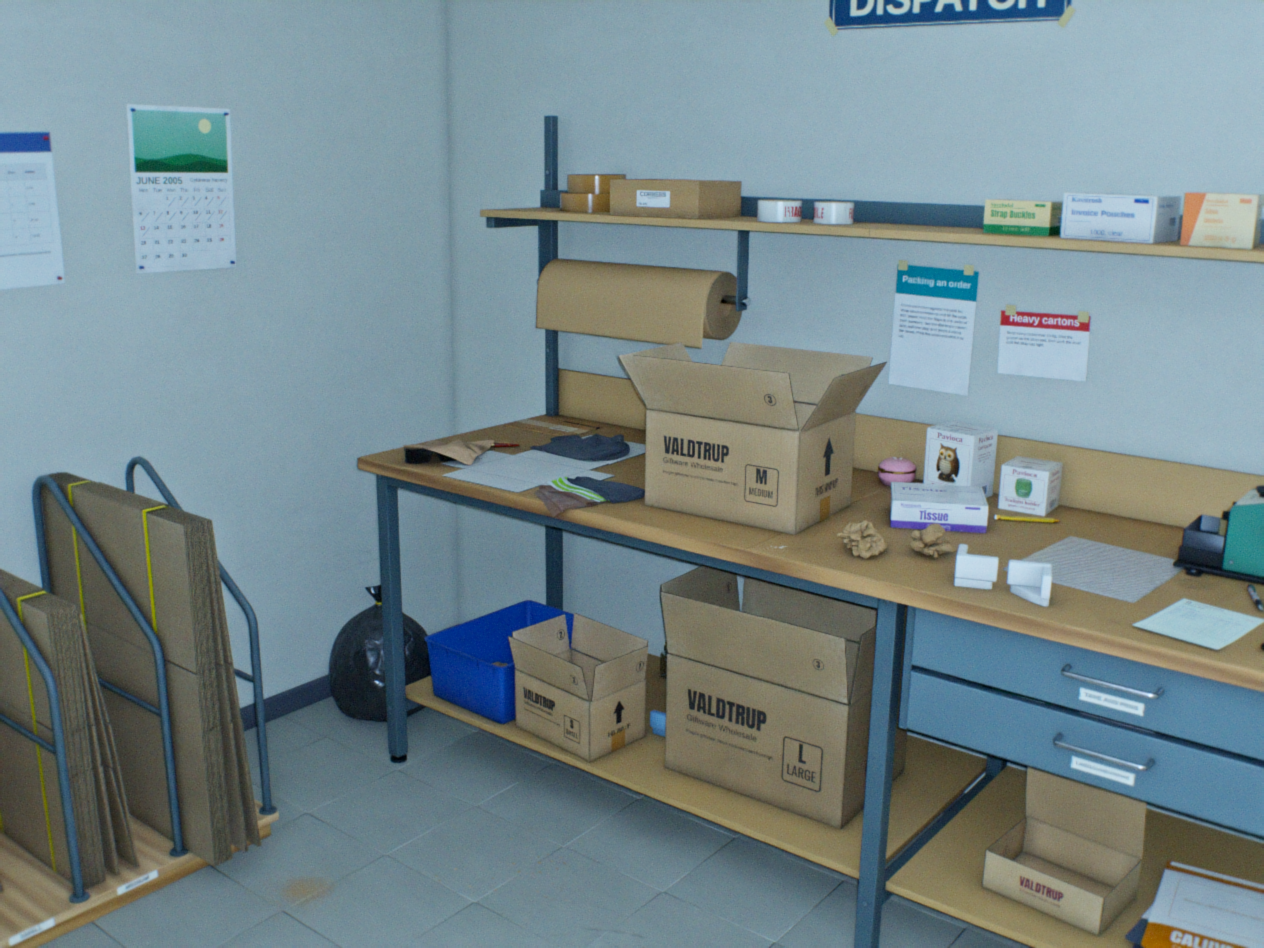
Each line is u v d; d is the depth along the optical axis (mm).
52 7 2831
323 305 3598
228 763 2787
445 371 4027
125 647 2838
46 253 2918
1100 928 2340
